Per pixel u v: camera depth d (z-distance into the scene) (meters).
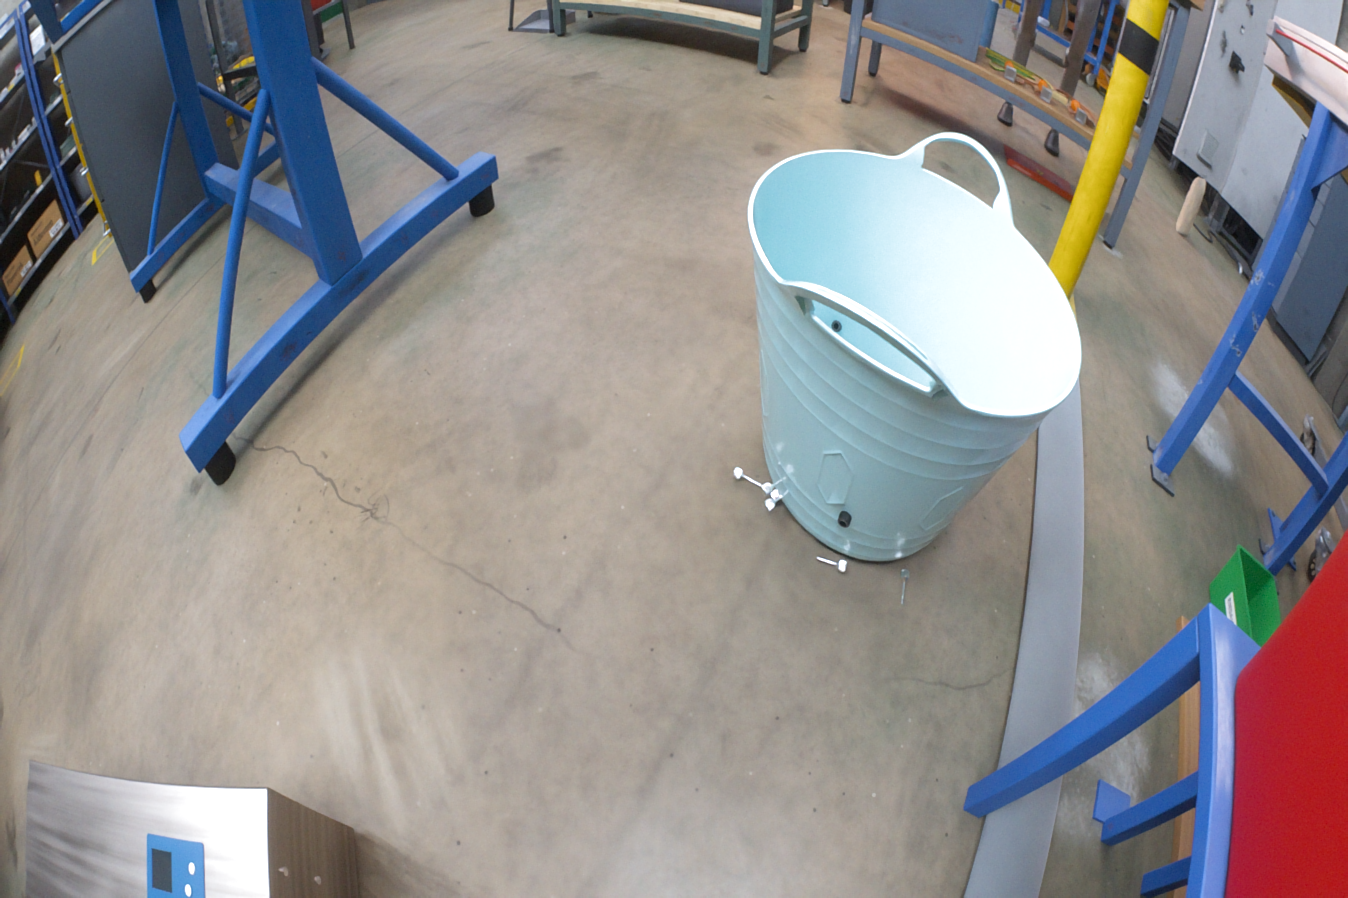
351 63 2.123
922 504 0.490
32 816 0.168
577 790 0.484
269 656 0.521
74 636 0.454
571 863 0.445
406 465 0.690
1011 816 0.431
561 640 0.570
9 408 0.785
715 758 0.507
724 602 0.600
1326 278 0.843
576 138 1.257
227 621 0.536
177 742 0.430
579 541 0.637
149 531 0.594
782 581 0.616
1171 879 0.318
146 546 0.578
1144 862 0.383
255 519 0.627
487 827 0.456
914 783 0.485
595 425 0.734
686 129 1.293
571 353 0.810
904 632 0.580
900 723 0.522
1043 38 4.484
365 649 0.544
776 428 0.578
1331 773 0.059
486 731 0.510
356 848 0.422
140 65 0.725
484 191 1.014
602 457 0.705
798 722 0.527
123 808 0.242
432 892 0.412
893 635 0.578
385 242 0.834
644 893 0.433
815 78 1.640
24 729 0.312
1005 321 0.574
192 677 0.483
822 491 0.551
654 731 0.521
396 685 0.526
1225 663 0.173
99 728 0.394
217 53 1.422
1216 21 1.048
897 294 0.699
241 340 0.853
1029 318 0.531
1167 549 0.632
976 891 0.399
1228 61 1.131
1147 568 0.615
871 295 0.713
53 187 1.441
